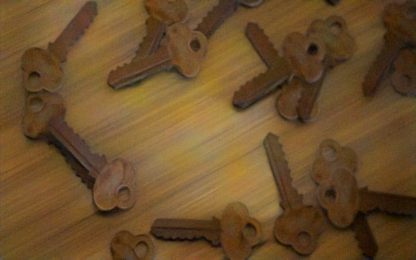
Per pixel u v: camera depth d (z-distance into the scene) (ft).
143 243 1.980
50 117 2.027
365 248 1.970
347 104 2.064
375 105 2.063
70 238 1.983
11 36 2.106
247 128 2.049
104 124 2.051
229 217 1.988
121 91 2.071
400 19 2.107
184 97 2.068
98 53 2.095
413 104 2.064
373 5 2.127
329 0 2.122
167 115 2.056
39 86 2.059
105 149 2.035
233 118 2.055
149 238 1.975
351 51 2.086
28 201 2.004
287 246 1.977
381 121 2.053
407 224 1.992
